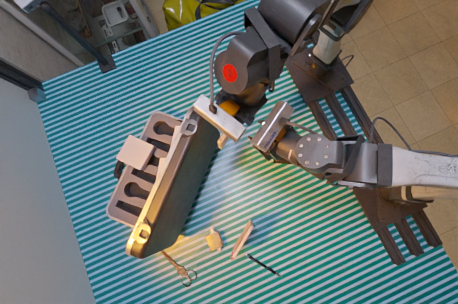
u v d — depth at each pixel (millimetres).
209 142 696
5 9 912
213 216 804
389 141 1630
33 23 1006
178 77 907
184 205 676
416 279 747
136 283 770
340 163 343
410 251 754
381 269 756
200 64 915
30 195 703
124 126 875
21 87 854
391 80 1716
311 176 820
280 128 398
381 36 1786
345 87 847
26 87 864
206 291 759
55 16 666
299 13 283
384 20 1811
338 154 344
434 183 356
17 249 600
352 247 771
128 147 766
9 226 605
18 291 560
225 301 752
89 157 856
